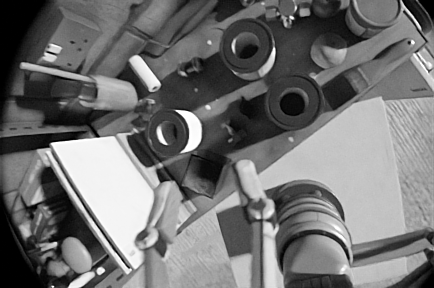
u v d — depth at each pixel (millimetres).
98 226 355
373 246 369
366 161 529
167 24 500
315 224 374
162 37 508
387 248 360
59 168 361
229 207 640
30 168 500
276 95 377
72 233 680
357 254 376
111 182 413
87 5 331
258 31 371
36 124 454
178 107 518
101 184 390
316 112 365
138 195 451
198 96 502
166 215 106
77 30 326
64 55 348
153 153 546
